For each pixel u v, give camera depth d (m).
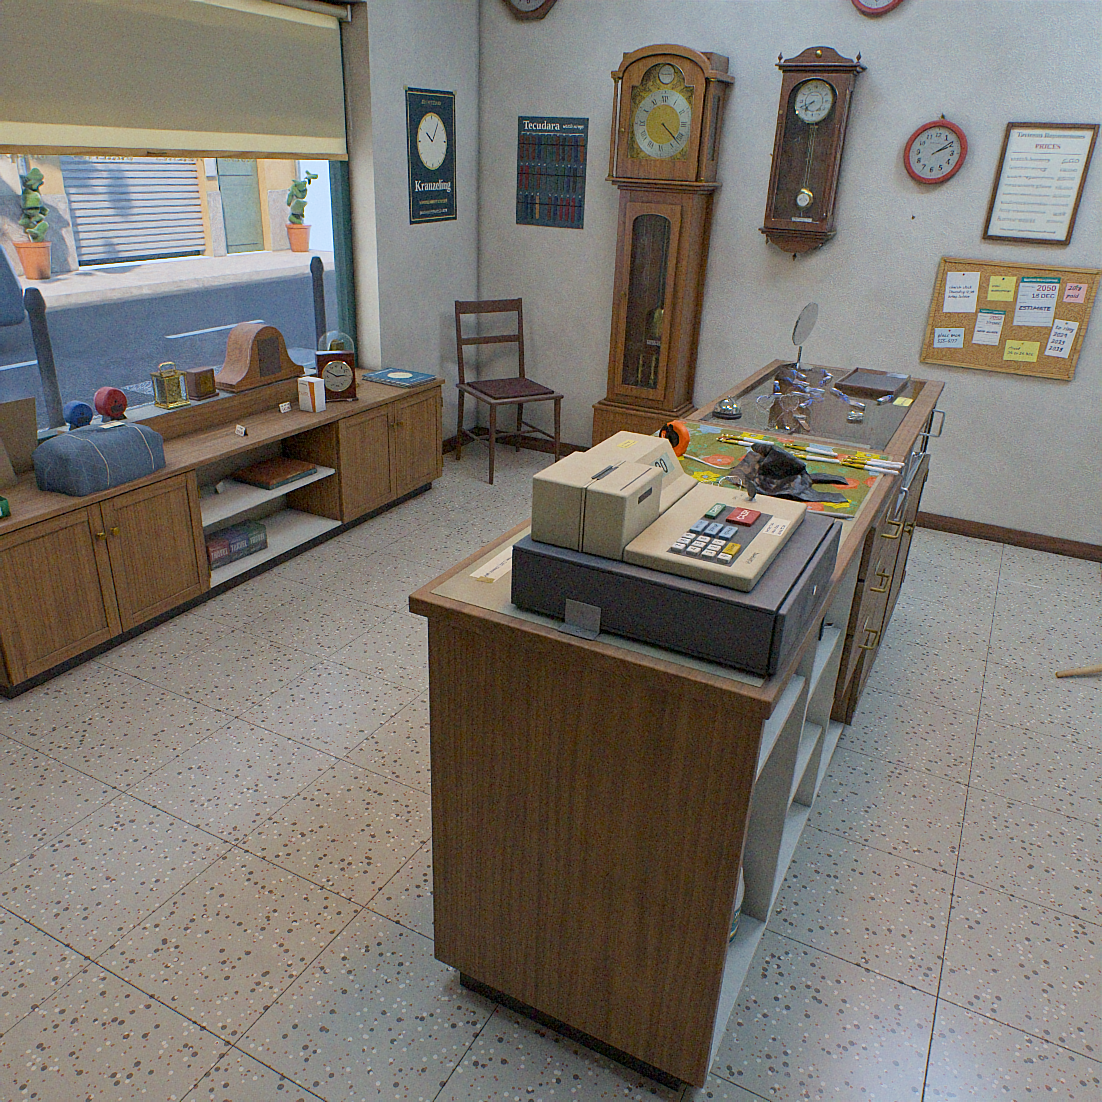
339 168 4.074
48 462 2.746
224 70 3.384
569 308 4.832
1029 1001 1.892
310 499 3.953
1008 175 3.708
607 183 4.500
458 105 4.518
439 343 4.834
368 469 3.993
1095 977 1.956
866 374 3.165
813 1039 1.790
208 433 3.392
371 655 3.068
